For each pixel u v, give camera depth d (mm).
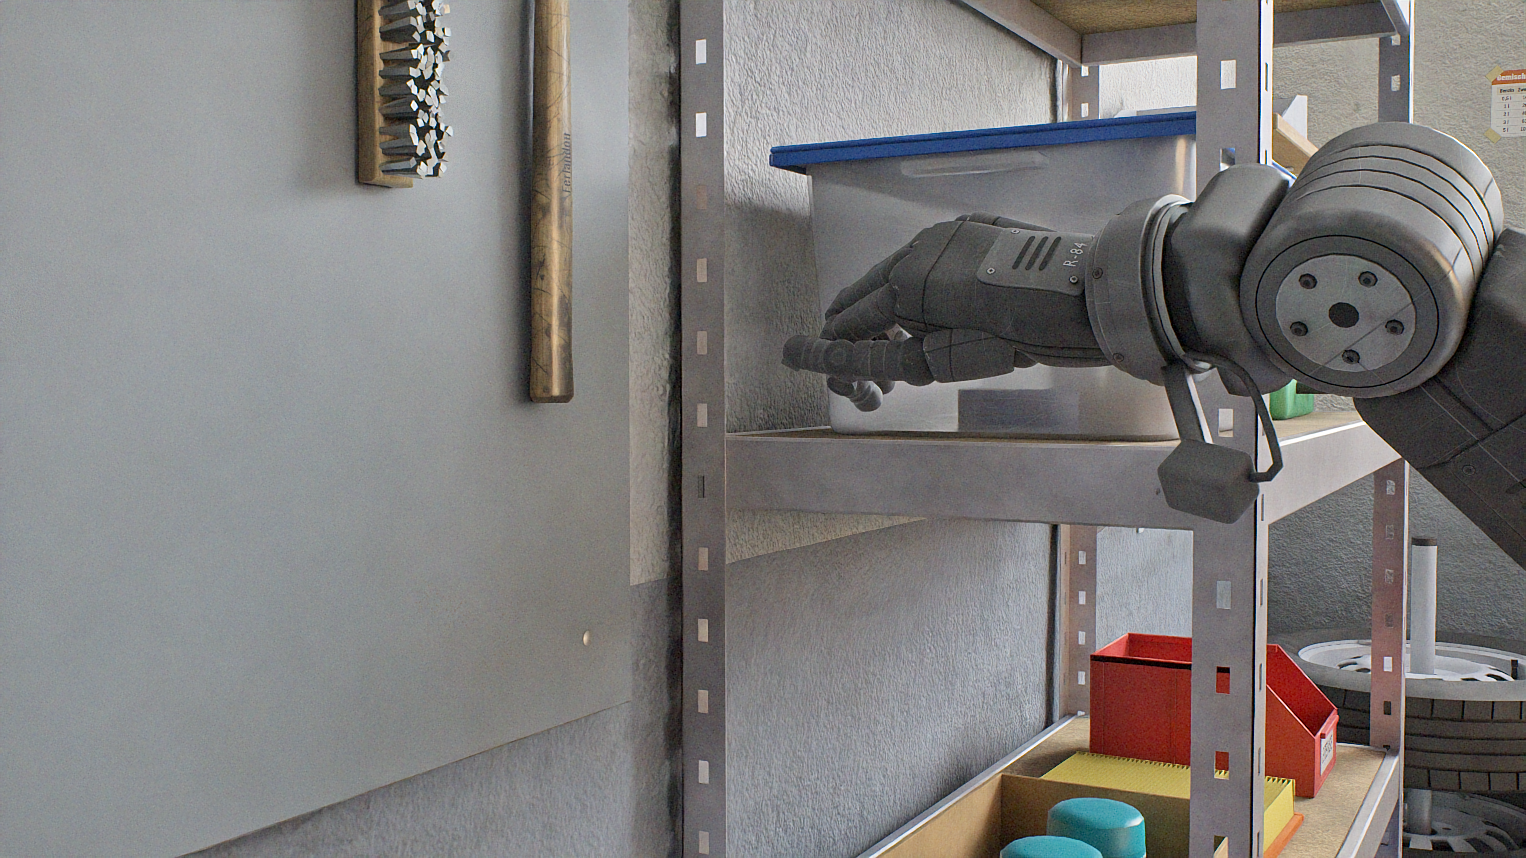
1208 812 856
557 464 884
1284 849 1299
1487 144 2651
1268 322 457
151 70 627
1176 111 2010
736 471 1005
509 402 843
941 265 534
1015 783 1289
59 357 591
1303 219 433
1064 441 957
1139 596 2162
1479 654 2513
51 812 590
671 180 1027
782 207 1171
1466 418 449
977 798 1243
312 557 713
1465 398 445
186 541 647
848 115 1274
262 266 682
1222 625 849
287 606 699
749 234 1125
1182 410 473
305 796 711
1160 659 1528
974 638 1575
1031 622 1740
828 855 1272
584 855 956
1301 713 1598
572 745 942
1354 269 430
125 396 618
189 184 645
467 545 813
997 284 520
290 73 695
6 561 572
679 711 1054
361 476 741
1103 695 1554
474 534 818
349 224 730
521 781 896
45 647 587
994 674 1633
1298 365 460
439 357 790
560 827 932
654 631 1023
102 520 610
